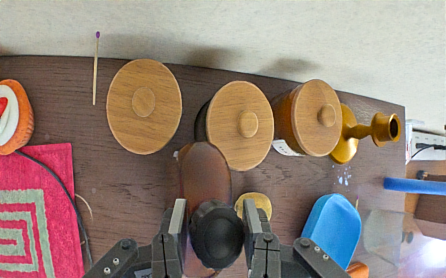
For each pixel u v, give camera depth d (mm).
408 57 260
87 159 311
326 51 284
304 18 219
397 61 278
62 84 302
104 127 319
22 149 277
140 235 328
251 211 151
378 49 257
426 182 368
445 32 185
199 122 337
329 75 368
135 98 226
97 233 310
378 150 465
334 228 417
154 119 250
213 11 219
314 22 223
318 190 415
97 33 248
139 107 227
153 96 232
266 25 239
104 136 319
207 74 365
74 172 304
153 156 338
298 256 115
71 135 305
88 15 214
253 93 282
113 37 266
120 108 240
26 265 270
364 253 447
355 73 346
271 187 388
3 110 220
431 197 811
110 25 238
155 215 336
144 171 334
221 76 371
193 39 278
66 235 292
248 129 257
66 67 304
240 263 369
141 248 123
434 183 350
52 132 296
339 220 418
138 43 286
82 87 311
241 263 369
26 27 215
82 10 203
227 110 273
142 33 261
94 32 250
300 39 262
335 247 411
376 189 460
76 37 257
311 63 328
